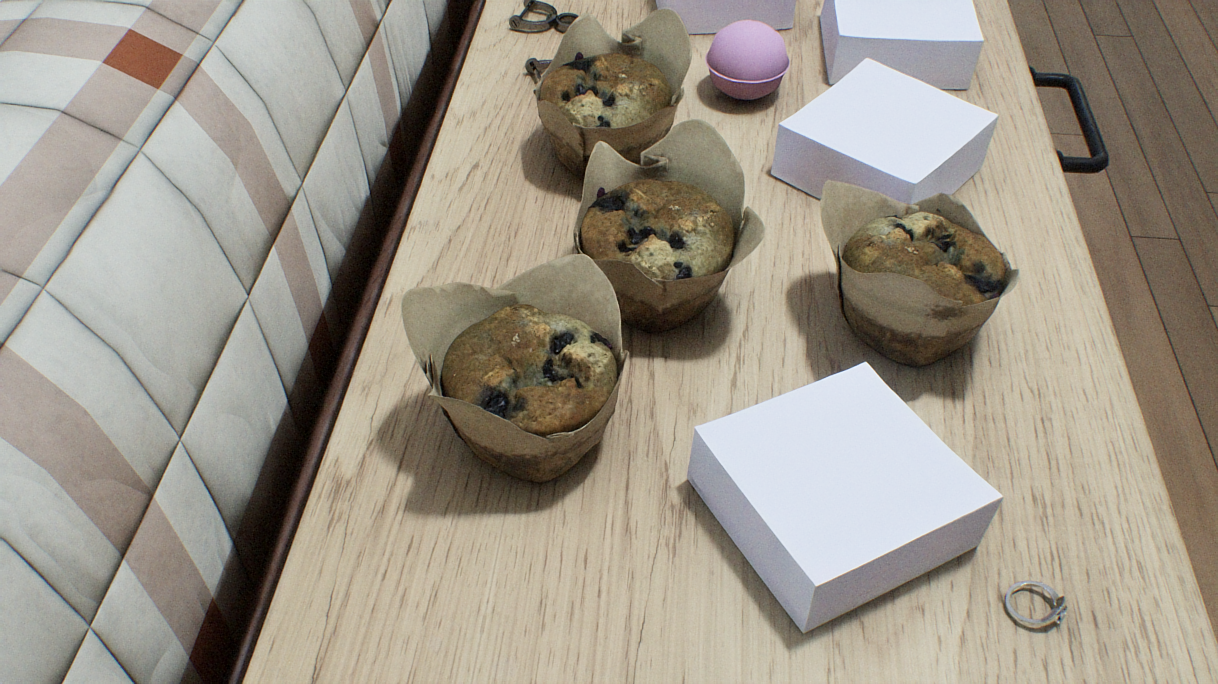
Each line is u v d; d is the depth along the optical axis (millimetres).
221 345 510
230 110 544
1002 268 547
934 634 457
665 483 511
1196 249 1359
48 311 417
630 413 542
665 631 457
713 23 794
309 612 463
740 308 596
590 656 449
